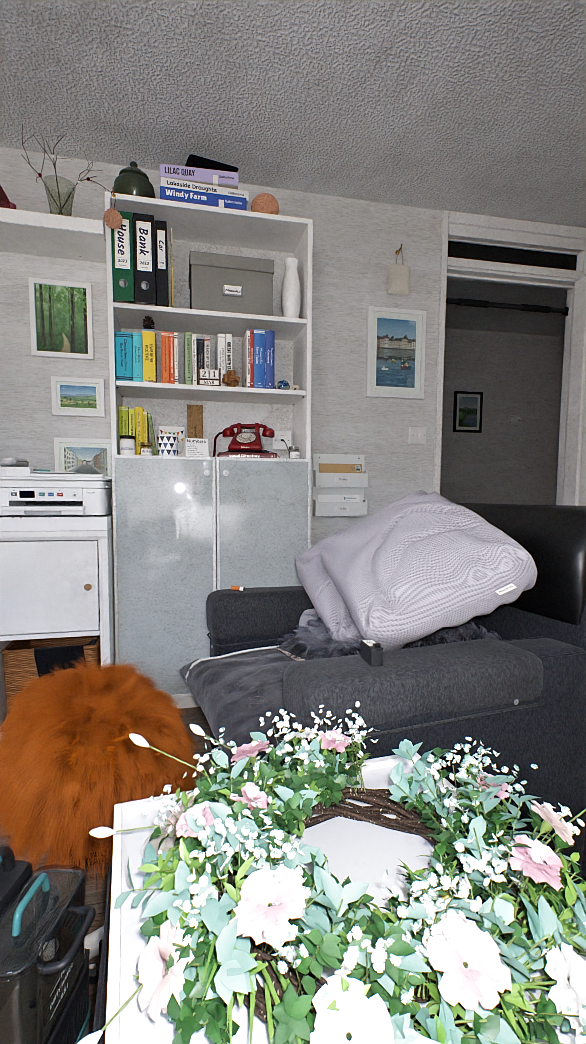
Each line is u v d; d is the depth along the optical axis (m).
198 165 2.023
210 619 1.619
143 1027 0.456
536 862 0.506
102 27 1.549
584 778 1.119
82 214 2.163
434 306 2.538
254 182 2.287
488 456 4.445
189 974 0.451
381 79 1.726
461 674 0.973
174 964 0.422
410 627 1.019
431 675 0.955
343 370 2.461
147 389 2.056
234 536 2.102
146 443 2.030
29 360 2.160
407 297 2.504
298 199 2.353
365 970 0.418
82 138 2.022
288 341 2.371
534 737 1.055
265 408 2.371
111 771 1.056
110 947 0.518
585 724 1.110
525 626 1.296
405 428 2.554
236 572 2.115
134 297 1.968
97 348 2.214
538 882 0.501
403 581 1.055
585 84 1.754
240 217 2.046
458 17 1.510
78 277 2.177
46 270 2.149
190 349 2.044
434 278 2.527
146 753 1.131
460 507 1.236
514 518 1.291
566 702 1.081
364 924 0.447
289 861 0.485
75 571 1.869
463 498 4.424
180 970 0.420
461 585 1.016
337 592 1.326
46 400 2.185
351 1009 0.372
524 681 1.025
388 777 0.844
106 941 0.600
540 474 4.572
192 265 2.014
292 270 2.130
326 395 2.452
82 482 1.879
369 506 2.543
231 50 1.619
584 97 1.809
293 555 2.164
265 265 2.071
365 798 0.724
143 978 0.432
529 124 1.934
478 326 4.229
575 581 1.094
